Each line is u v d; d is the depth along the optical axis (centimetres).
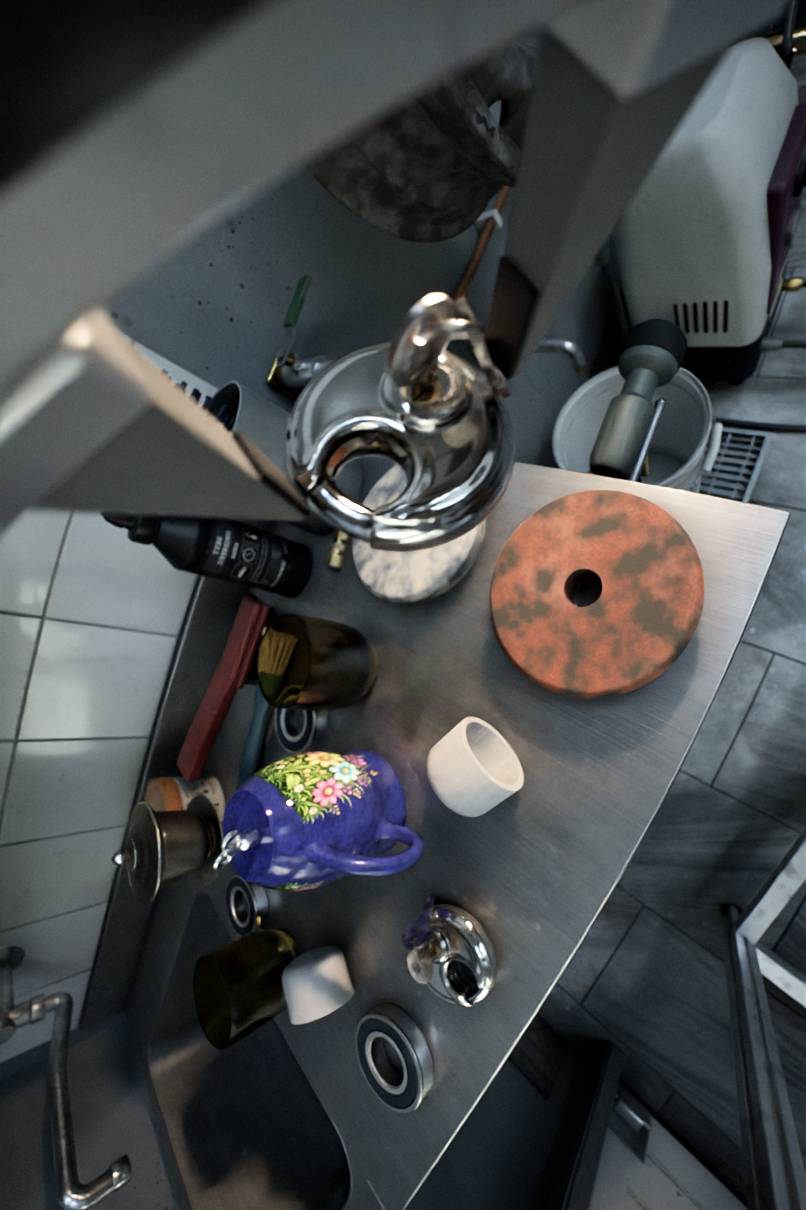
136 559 42.0
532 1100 74.1
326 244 43.9
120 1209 42.3
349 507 10.8
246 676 44.7
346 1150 28.7
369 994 30.4
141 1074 56.7
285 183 38.2
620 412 26.8
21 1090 48.7
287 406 48.8
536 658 24.7
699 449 64.5
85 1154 45.6
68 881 47.3
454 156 27.8
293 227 40.6
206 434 5.9
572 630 23.6
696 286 69.2
